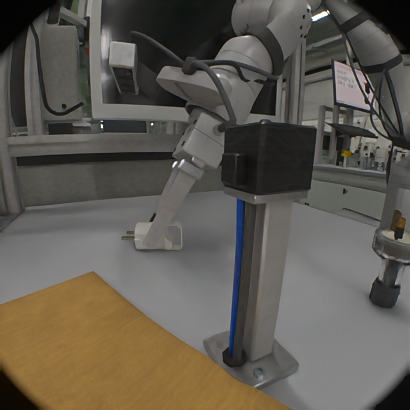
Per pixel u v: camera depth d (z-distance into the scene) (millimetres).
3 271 222
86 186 685
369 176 1255
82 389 107
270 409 91
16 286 199
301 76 468
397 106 436
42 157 602
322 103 7074
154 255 273
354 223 395
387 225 541
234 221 403
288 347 143
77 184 673
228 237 330
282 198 95
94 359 127
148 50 374
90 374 117
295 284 215
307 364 129
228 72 242
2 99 363
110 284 213
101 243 305
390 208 531
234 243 310
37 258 256
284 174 89
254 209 99
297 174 92
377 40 381
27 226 365
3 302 174
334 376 119
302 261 260
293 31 244
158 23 367
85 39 807
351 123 1730
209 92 206
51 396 99
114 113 381
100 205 508
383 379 111
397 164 504
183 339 151
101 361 126
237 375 118
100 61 349
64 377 113
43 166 620
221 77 197
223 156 97
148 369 121
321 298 193
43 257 260
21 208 448
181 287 211
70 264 247
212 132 224
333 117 1660
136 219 410
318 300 191
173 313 177
